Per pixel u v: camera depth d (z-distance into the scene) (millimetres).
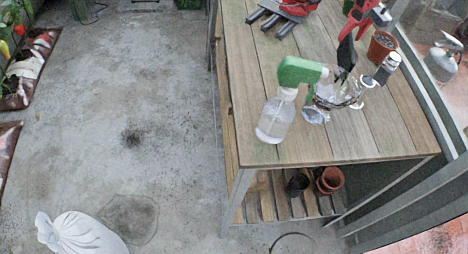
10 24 1233
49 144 1325
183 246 1165
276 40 761
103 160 1329
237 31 760
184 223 1223
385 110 674
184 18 2034
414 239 1298
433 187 692
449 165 635
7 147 1211
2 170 1152
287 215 1042
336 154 579
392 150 606
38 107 1437
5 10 1255
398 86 737
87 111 1472
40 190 1183
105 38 1818
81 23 1851
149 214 1221
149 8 2000
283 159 555
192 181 1341
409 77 793
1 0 1399
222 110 1274
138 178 1308
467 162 572
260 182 1031
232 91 634
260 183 1041
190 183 1334
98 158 1330
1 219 1056
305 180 1007
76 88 1549
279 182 1115
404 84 748
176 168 1366
